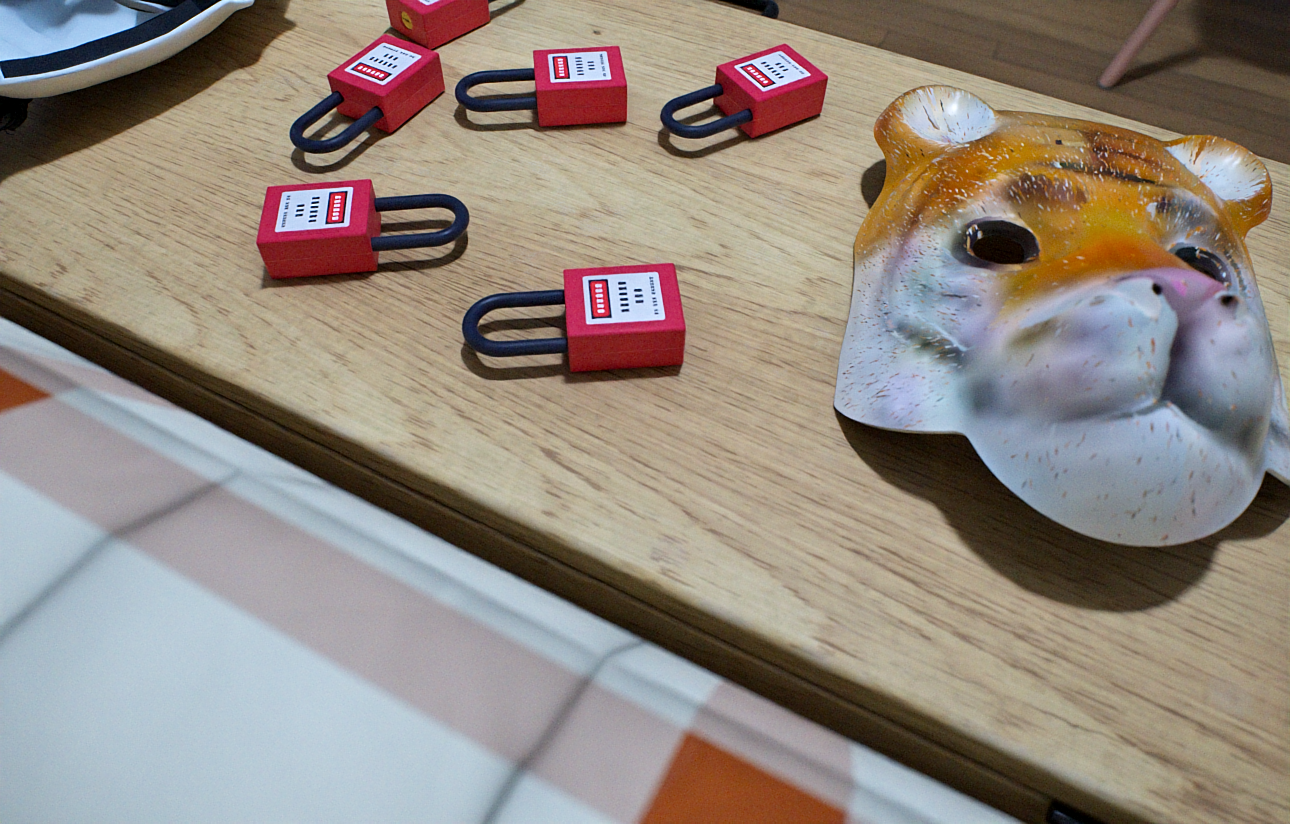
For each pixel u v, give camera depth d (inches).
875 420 13.00
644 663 6.91
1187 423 10.40
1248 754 10.82
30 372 7.95
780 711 7.39
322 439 14.11
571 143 18.17
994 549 12.54
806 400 14.14
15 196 16.85
